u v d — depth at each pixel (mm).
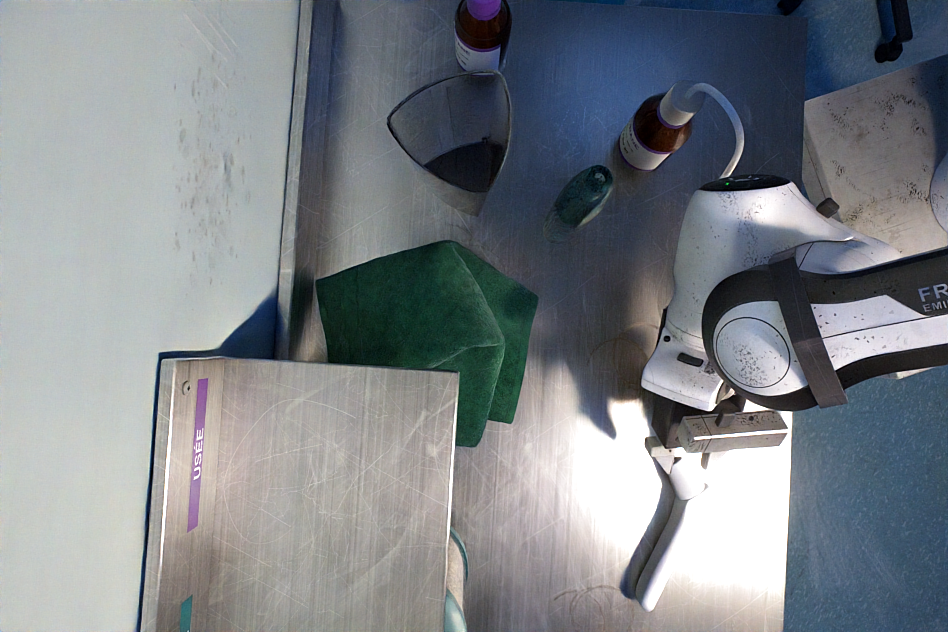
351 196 683
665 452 578
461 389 648
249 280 529
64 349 292
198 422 412
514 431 674
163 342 386
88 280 307
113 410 335
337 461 452
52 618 295
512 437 674
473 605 667
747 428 493
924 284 300
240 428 452
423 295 620
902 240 771
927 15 1615
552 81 689
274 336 606
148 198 358
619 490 672
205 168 430
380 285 646
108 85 313
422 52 689
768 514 672
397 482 451
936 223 772
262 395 453
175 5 374
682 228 488
